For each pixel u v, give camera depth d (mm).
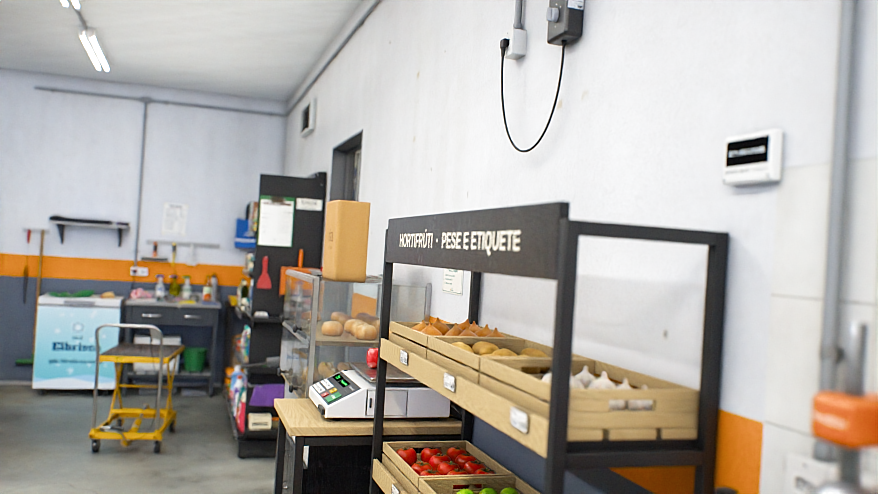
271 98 7834
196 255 7730
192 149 7708
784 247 1228
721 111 1396
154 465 4969
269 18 5070
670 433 1341
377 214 3892
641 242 1615
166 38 5740
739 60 1358
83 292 7021
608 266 1735
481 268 1596
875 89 1082
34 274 7293
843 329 1108
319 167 5756
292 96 7656
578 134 1909
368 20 4397
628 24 1718
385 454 2352
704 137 1437
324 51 5832
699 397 1354
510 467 2171
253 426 5119
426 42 3242
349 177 5274
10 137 7221
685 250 1471
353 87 4696
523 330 2145
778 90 1262
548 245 1307
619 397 1318
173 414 5785
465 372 1721
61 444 5324
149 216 7594
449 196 2829
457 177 2757
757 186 1295
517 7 2270
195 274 7729
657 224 1564
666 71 1567
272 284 5278
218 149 7783
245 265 6979
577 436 1287
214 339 7266
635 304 1622
